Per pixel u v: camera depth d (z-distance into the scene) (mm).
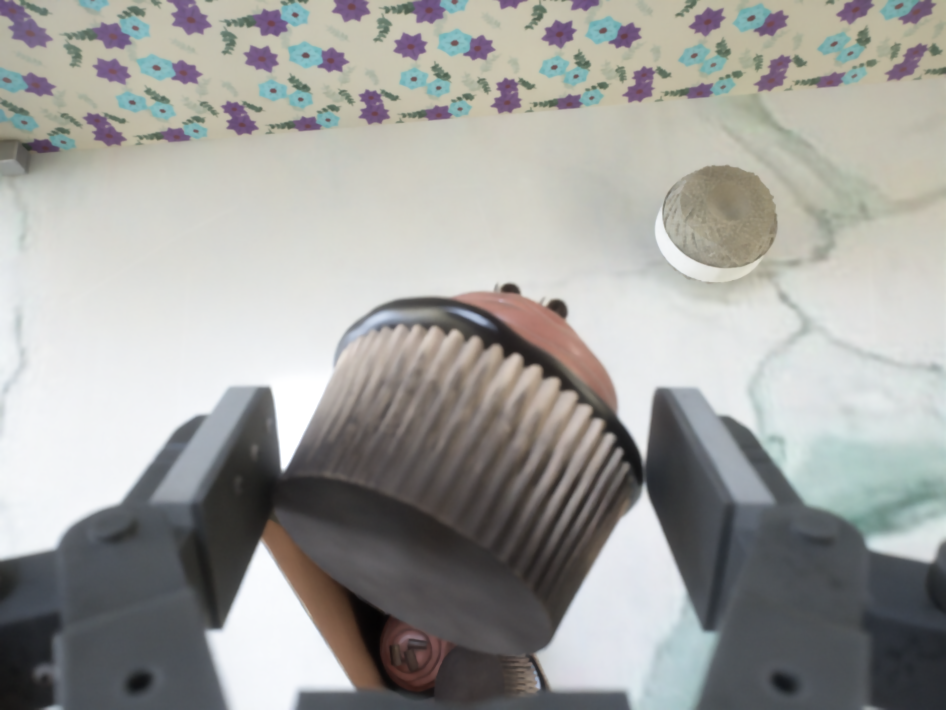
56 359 722
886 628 81
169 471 106
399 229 767
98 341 728
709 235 662
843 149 789
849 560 81
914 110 806
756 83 804
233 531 105
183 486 96
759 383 694
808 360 701
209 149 811
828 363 700
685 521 109
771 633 64
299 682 608
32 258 766
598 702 66
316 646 618
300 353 718
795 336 711
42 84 719
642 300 729
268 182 793
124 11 646
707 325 717
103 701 57
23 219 784
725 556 96
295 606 631
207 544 95
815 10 712
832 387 691
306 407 697
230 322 732
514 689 421
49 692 84
